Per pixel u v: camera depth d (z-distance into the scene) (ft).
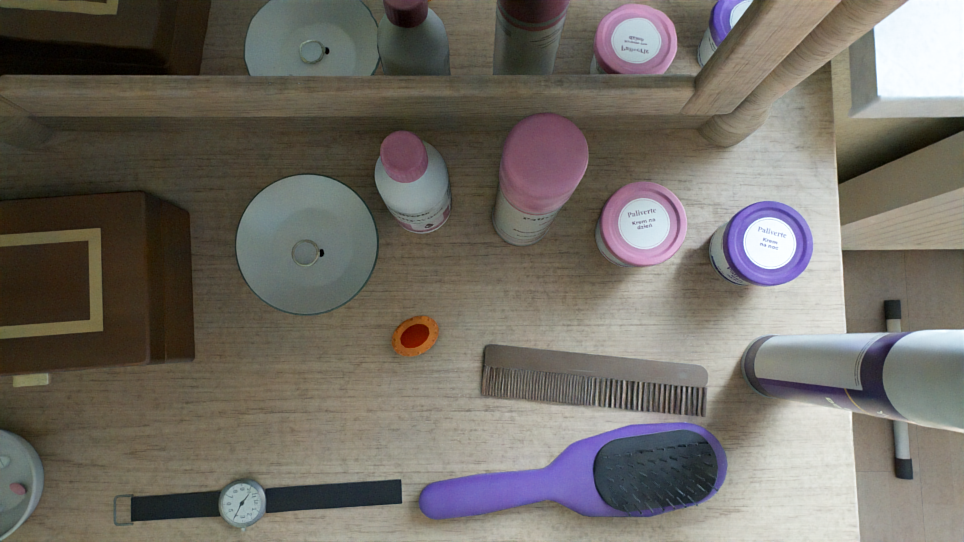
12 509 1.505
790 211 1.448
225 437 1.549
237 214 1.598
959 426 0.917
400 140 1.158
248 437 1.549
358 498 1.528
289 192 1.543
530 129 1.062
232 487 1.519
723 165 1.613
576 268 1.588
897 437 4.084
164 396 1.557
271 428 1.551
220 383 1.560
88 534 1.527
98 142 1.613
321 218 1.571
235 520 1.512
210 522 1.531
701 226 1.599
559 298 1.582
